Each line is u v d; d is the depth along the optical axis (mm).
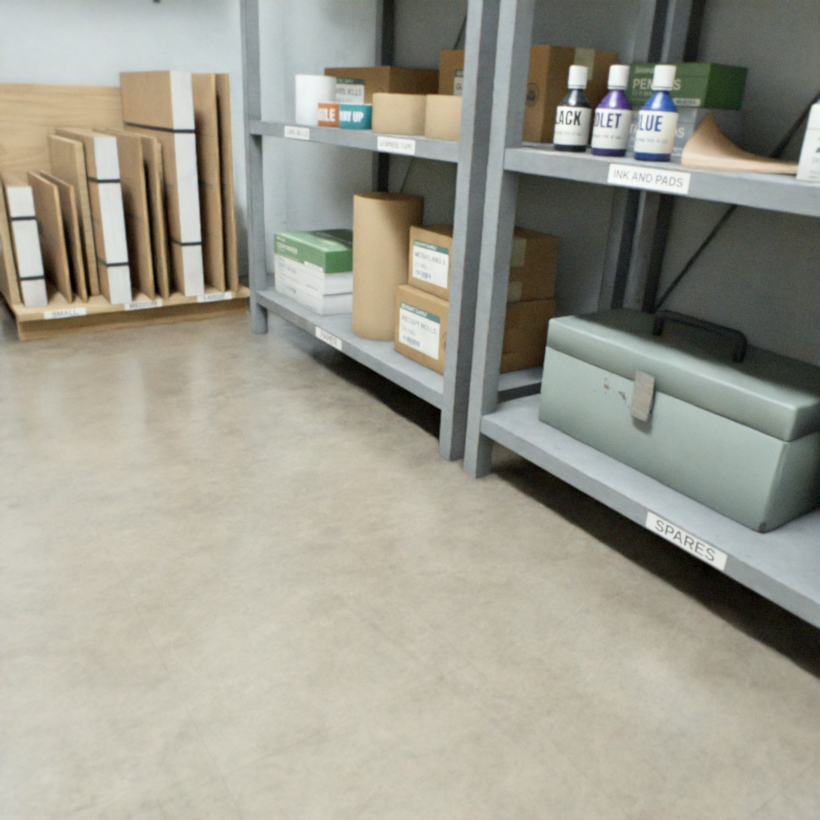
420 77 1655
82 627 891
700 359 1016
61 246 1874
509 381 1412
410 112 1347
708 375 955
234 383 1670
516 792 703
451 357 1286
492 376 1230
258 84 1788
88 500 1168
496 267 1152
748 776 730
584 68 1028
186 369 1741
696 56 1246
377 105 1376
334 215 2388
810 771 738
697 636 927
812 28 1083
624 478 1059
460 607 962
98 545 1054
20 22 2037
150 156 1883
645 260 1365
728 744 767
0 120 2076
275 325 2106
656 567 1065
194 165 1935
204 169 2037
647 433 1052
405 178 1997
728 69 1051
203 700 793
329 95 1661
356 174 2229
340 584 996
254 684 819
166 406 1531
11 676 811
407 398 1632
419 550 1080
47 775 695
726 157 1033
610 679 850
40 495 1175
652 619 955
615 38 1374
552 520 1175
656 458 1046
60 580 975
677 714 803
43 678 811
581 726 783
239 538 1088
